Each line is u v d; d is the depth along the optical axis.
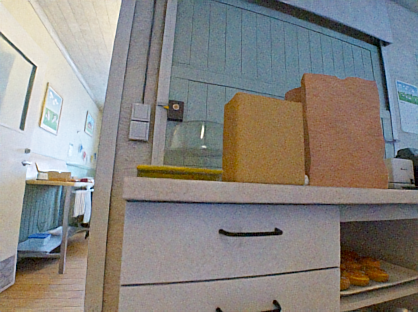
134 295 0.352
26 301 1.326
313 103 0.615
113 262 0.836
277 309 0.386
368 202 0.472
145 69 0.968
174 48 1.005
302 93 0.656
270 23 1.197
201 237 0.397
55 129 2.645
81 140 3.730
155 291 0.362
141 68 0.977
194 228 0.396
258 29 1.165
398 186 0.784
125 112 0.930
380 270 0.640
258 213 0.436
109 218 0.855
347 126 0.612
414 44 1.658
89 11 1.983
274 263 0.431
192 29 1.051
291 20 1.241
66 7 1.923
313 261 0.457
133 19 0.998
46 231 2.521
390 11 1.626
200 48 1.048
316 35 1.288
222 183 0.382
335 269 0.470
